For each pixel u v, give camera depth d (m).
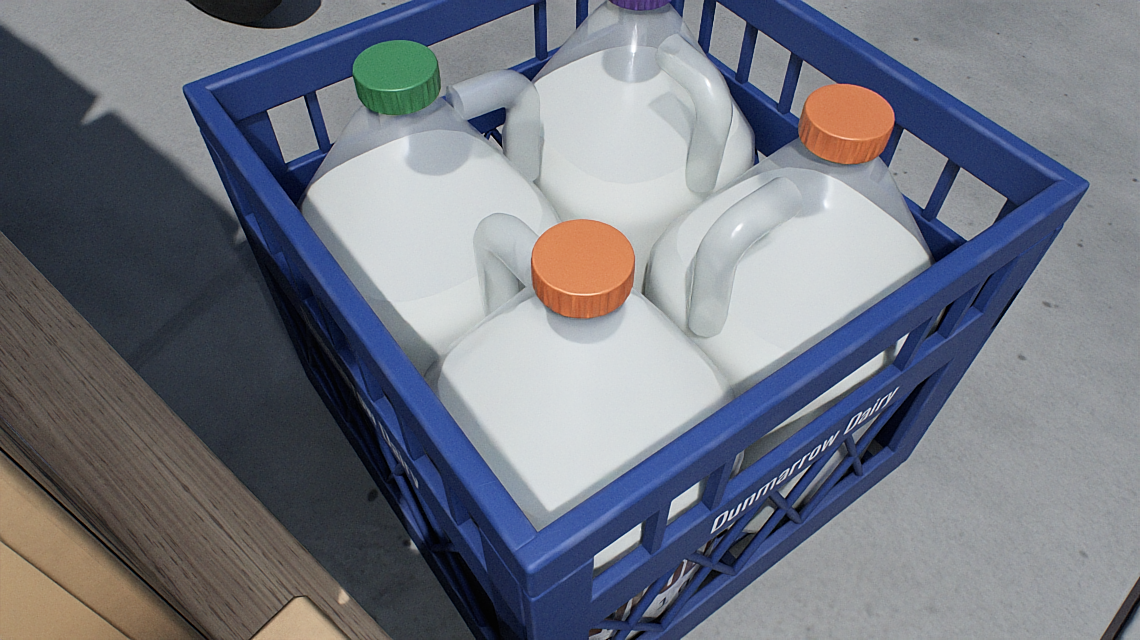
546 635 0.348
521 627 0.356
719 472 0.354
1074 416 0.651
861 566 0.577
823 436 0.414
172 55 0.927
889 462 0.585
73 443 0.476
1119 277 0.739
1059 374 0.675
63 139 0.841
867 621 0.554
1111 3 1.001
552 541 0.293
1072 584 0.570
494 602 0.388
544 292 0.335
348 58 0.486
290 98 0.480
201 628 0.323
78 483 0.461
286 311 0.565
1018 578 0.573
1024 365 0.681
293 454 0.627
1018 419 0.650
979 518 0.599
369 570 0.573
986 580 0.572
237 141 0.420
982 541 0.589
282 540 0.442
